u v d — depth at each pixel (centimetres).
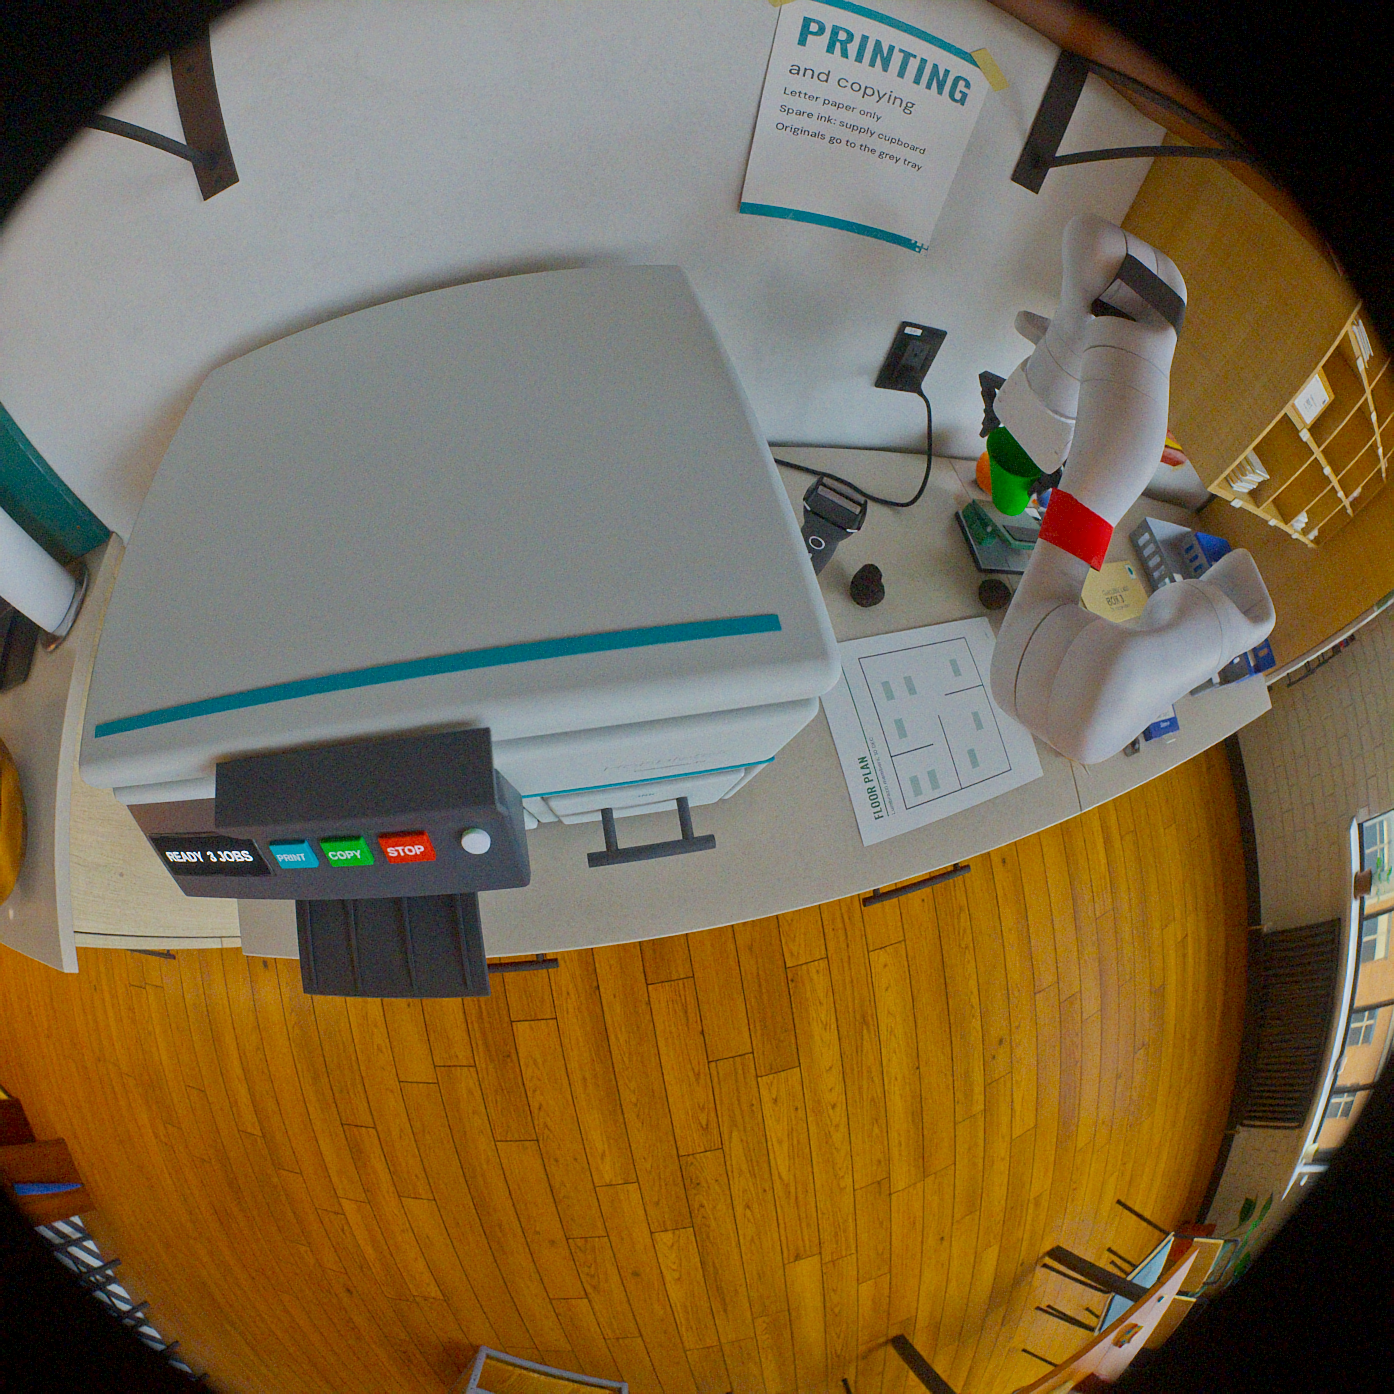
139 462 40.0
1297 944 78.2
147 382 31.0
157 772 19.8
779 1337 73.6
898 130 23.7
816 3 10.8
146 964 98.3
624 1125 103.3
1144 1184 80.3
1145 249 13.3
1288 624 57.8
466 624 22.8
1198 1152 78.7
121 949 97.5
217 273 25.1
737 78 20.5
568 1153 99.4
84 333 19.1
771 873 49.3
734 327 49.7
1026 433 40.9
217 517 24.3
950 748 54.6
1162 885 128.7
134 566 22.9
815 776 52.7
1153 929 123.1
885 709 55.4
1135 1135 92.7
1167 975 116.6
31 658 38.5
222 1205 70.2
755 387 58.9
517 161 27.1
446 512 24.8
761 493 26.3
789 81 20.3
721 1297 82.1
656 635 23.1
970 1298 72.7
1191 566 70.7
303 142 17.1
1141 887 128.4
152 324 25.2
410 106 18.3
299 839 26.3
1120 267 15.4
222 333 31.8
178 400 36.0
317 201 23.8
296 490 25.0
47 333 14.4
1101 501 23.5
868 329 50.0
